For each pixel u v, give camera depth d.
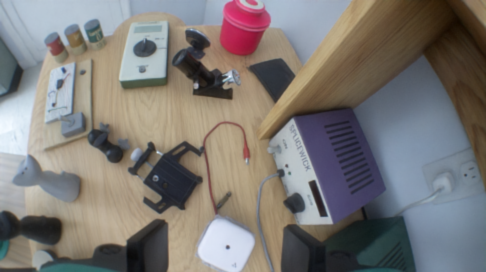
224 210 0.277
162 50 0.316
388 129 0.300
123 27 0.605
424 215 0.245
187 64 0.270
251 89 0.377
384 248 0.203
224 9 0.323
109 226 0.217
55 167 0.213
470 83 0.139
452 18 0.125
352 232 0.273
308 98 0.233
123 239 0.217
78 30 0.252
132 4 0.993
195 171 0.286
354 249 0.209
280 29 0.493
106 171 0.243
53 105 0.222
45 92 0.242
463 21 0.097
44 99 0.238
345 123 0.281
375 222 0.266
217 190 0.285
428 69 0.209
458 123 0.182
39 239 0.142
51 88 0.233
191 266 0.232
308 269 0.070
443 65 0.167
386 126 0.303
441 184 0.193
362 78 0.222
